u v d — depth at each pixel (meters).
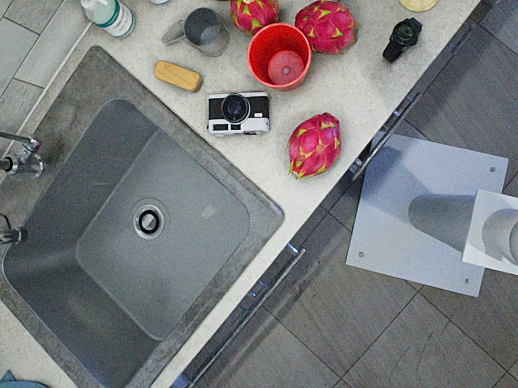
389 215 1.612
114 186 1.139
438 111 1.585
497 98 1.540
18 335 0.926
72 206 1.035
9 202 0.925
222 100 0.790
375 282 1.636
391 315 1.623
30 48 0.796
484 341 1.552
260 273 0.810
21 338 0.924
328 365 1.673
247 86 0.814
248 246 0.812
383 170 1.616
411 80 0.752
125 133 1.015
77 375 0.891
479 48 1.552
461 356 1.570
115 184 1.137
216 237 1.088
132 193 1.136
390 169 1.611
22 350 0.924
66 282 1.071
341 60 0.778
